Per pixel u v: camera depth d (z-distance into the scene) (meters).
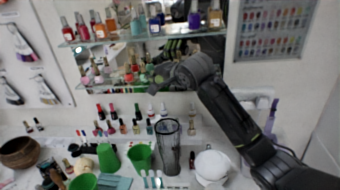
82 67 0.761
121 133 0.871
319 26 0.606
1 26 0.751
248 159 0.446
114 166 0.739
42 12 0.713
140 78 0.736
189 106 0.855
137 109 0.856
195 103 0.841
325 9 0.578
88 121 1.005
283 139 0.779
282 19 0.607
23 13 0.708
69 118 1.014
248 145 0.431
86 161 0.729
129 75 0.741
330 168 0.720
